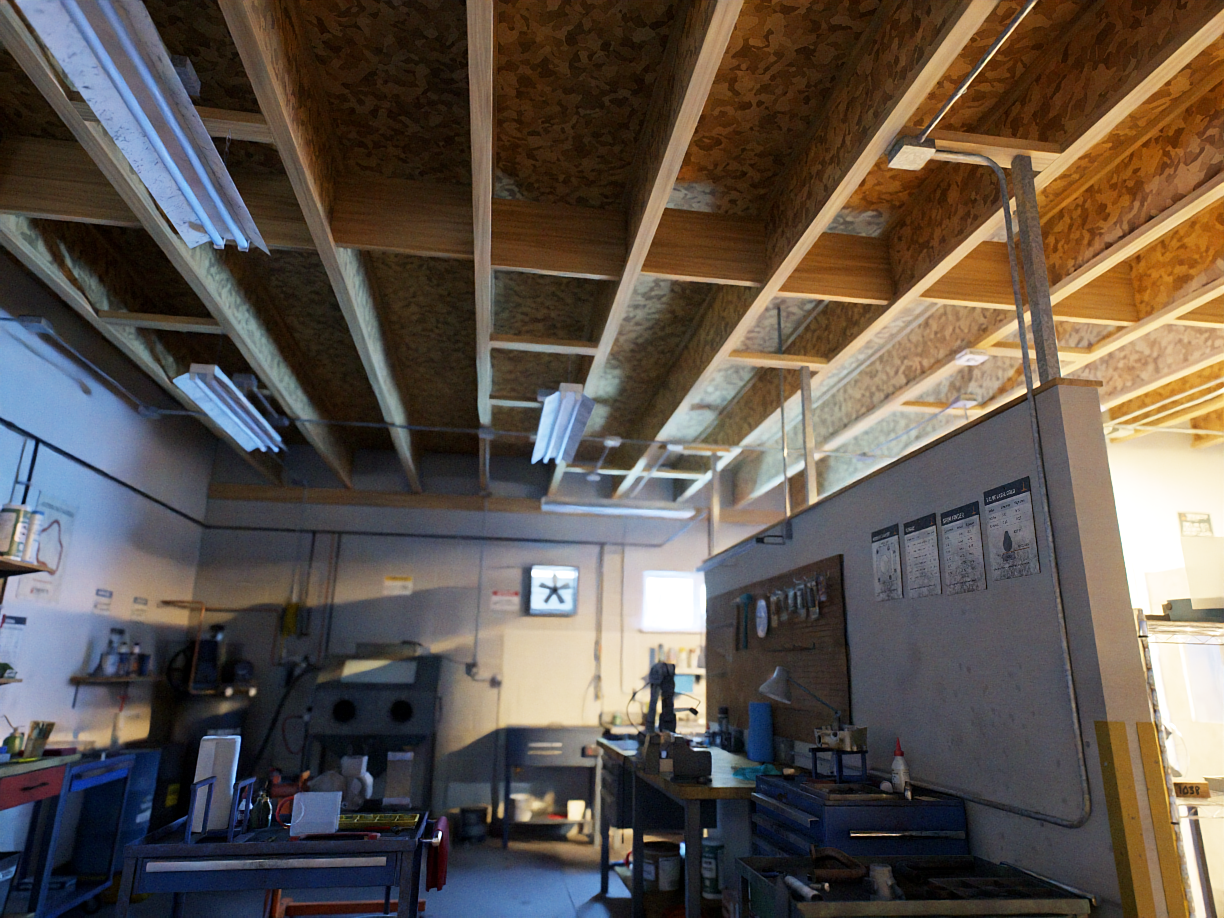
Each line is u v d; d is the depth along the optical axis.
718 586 5.354
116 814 4.829
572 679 7.147
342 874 2.327
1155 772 1.948
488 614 7.188
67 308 4.647
